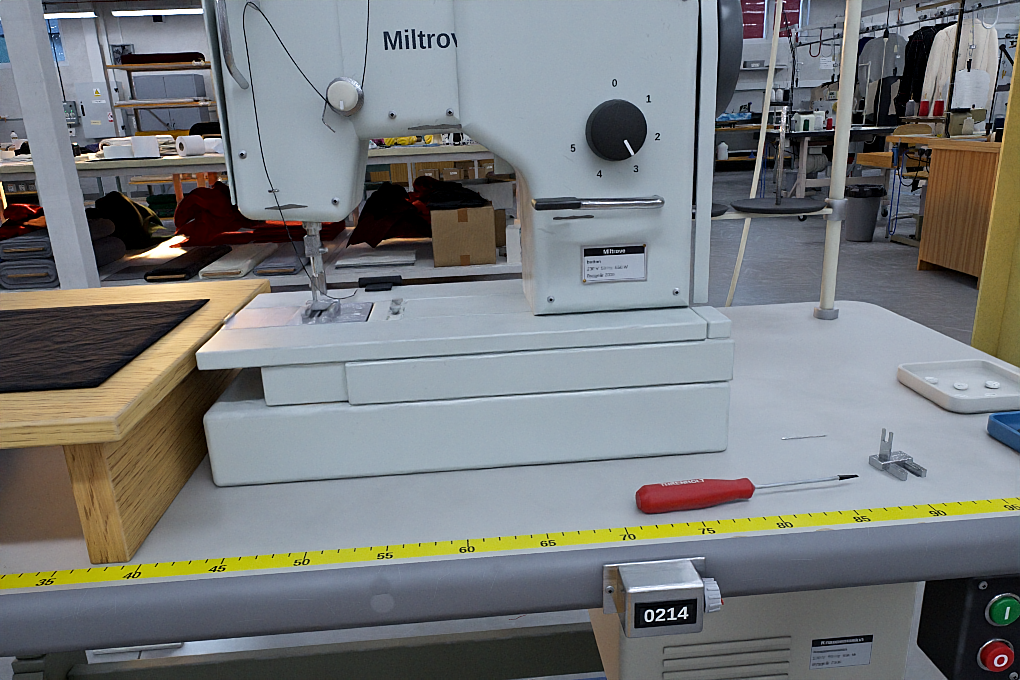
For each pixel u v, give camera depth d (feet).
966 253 13.486
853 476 1.631
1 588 1.407
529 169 1.712
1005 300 6.896
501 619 5.137
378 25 1.610
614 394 1.759
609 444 1.795
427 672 3.206
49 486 1.808
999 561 1.489
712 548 1.454
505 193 13.663
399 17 1.608
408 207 13.951
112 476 1.424
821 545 1.459
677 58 1.657
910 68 23.017
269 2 1.575
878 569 1.473
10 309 2.155
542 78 1.648
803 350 2.563
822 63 38.924
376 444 1.750
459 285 2.210
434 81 1.652
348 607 1.408
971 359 2.256
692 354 1.742
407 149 11.382
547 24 1.616
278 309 2.016
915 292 13.263
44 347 1.729
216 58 1.640
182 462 1.774
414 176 34.426
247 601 1.391
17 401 1.408
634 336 1.729
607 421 1.777
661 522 1.537
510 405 1.746
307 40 1.602
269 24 1.520
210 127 14.980
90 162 11.099
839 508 1.561
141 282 12.069
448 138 11.927
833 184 2.778
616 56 1.646
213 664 3.113
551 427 1.771
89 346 1.722
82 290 2.373
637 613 1.354
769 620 2.194
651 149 1.712
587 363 1.729
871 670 2.278
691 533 1.491
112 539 1.456
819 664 2.254
